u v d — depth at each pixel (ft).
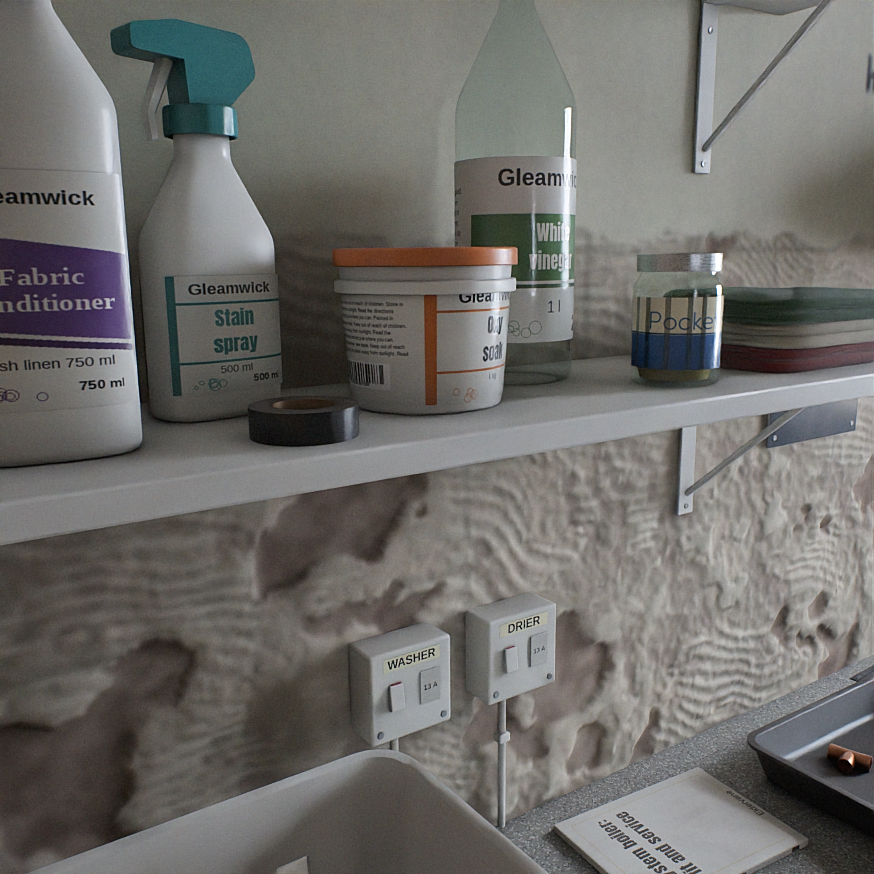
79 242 1.484
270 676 2.513
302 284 2.368
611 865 2.856
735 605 3.701
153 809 2.380
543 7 2.656
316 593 2.549
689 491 3.336
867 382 2.533
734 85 3.175
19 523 1.317
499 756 3.028
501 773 3.038
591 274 2.953
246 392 1.957
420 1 2.425
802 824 3.094
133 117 2.060
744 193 3.300
